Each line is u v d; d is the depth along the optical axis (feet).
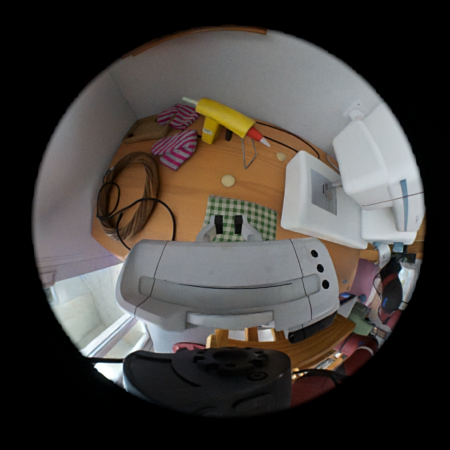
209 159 0.776
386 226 0.226
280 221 0.767
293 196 0.601
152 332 0.695
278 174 0.797
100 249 0.854
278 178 0.794
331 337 0.290
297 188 0.565
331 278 0.186
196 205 0.744
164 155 0.734
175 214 0.731
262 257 0.258
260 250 0.273
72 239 0.356
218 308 0.179
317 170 0.522
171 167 0.728
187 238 0.724
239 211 0.752
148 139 0.758
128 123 0.707
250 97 0.620
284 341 0.443
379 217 0.306
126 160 0.655
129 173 0.732
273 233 0.754
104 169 0.712
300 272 0.218
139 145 0.759
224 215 0.745
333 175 0.534
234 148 0.795
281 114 0.724
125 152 0.746
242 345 0.413
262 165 0.795
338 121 0.415
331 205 0.509
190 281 0.214
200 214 0.741
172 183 0.747
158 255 0.257
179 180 0.751
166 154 0.735
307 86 0.266
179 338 0.718
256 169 0.789
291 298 0.182
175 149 0.708
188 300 0.188
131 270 0.207
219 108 0.401
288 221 0.615
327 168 0.534
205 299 0.193
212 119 0.481
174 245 0.284
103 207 0.623
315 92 0.282
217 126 0.545
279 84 0.374
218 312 0.167
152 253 0.260
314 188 0.507
